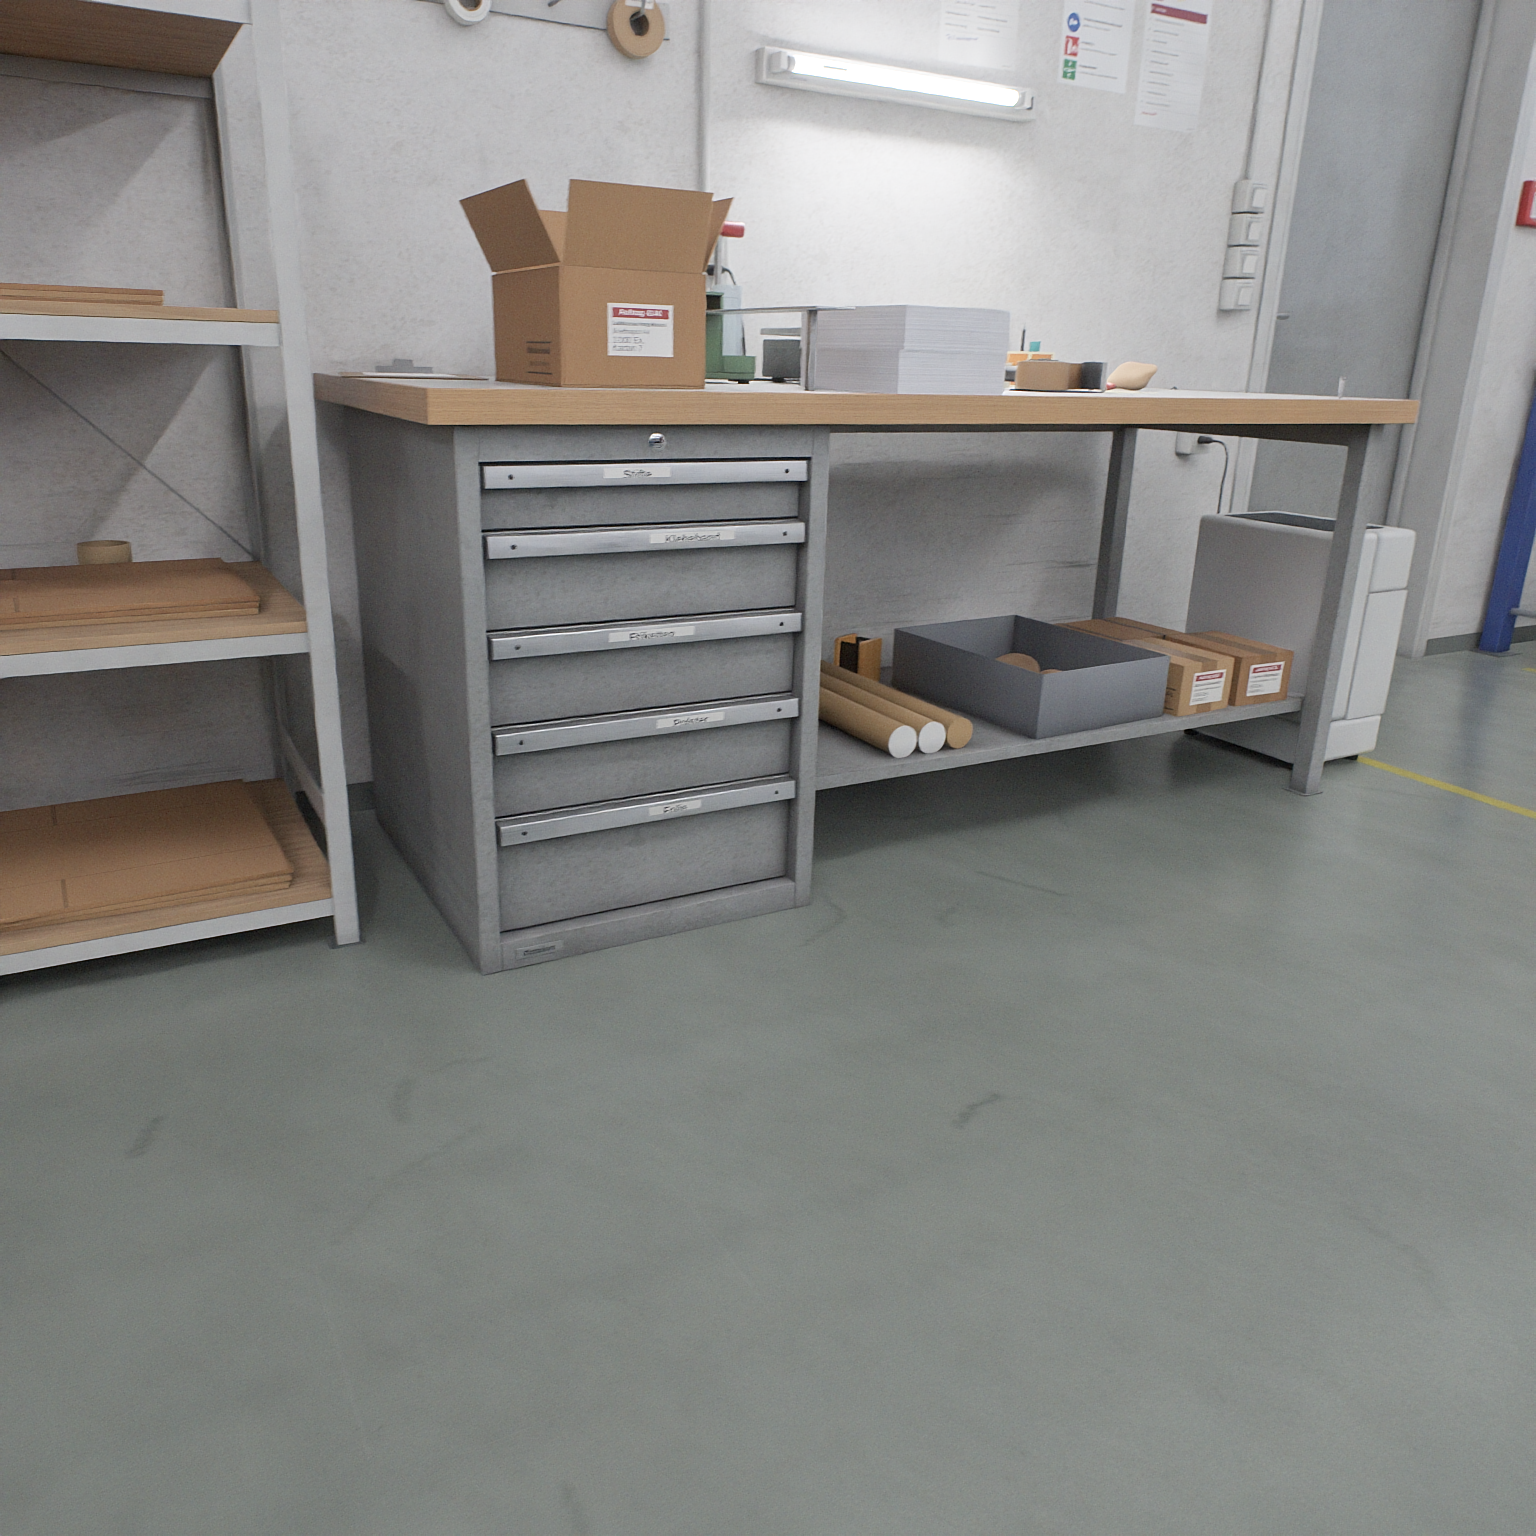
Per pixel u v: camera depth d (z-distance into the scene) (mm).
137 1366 1123
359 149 2140
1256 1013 1795
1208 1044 1709
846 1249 1296
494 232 1813
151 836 2003
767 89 2462
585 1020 1726
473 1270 1251
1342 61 3398
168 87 1956
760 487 1861
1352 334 3735
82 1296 1203
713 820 1995
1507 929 2091
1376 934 2059
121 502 2120
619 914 1945
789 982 1846
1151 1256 1298
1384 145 3570
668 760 1922
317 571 1738
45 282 1978
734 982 1842
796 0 2438
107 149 1966
